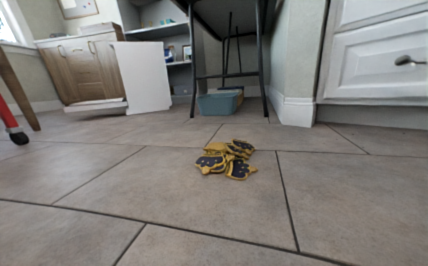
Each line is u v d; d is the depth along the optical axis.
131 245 0.249
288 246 0.229
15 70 1.986
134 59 1.329
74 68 2.061
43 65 2.210
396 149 0.474
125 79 1.346
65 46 1.985
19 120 1.561
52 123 1.301
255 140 0.621
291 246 0.229
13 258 0.254
